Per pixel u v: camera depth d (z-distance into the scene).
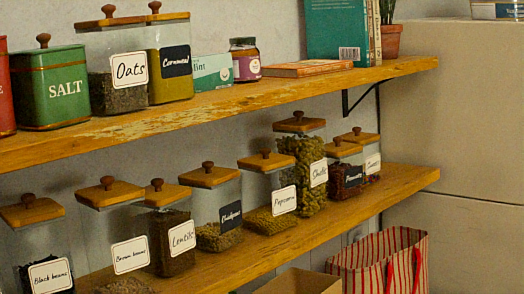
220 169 1.305
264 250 1.278
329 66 1.421
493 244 1.741
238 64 1.317
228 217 1.268
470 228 1.786
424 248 1.705
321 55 1.579
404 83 1.848
